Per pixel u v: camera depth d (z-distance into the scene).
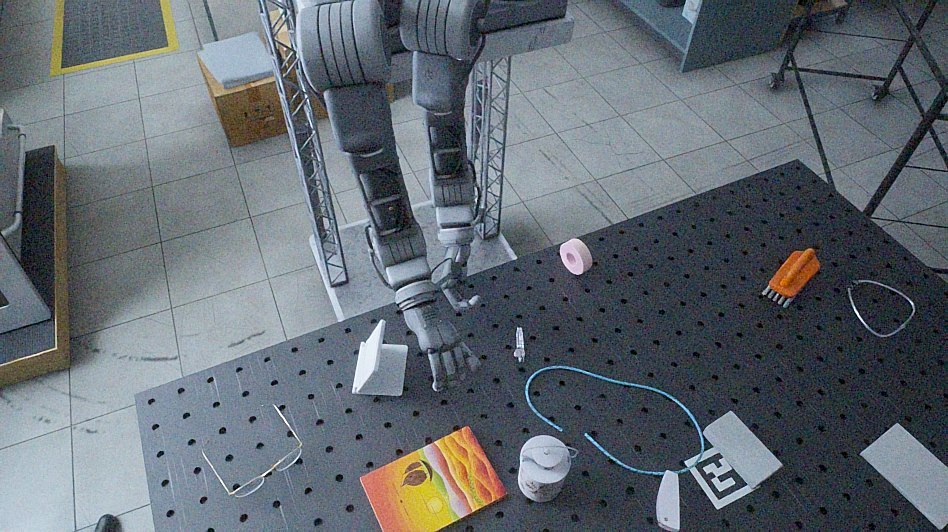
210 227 2.377
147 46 3.210
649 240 1.354
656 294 1.258
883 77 2.854
